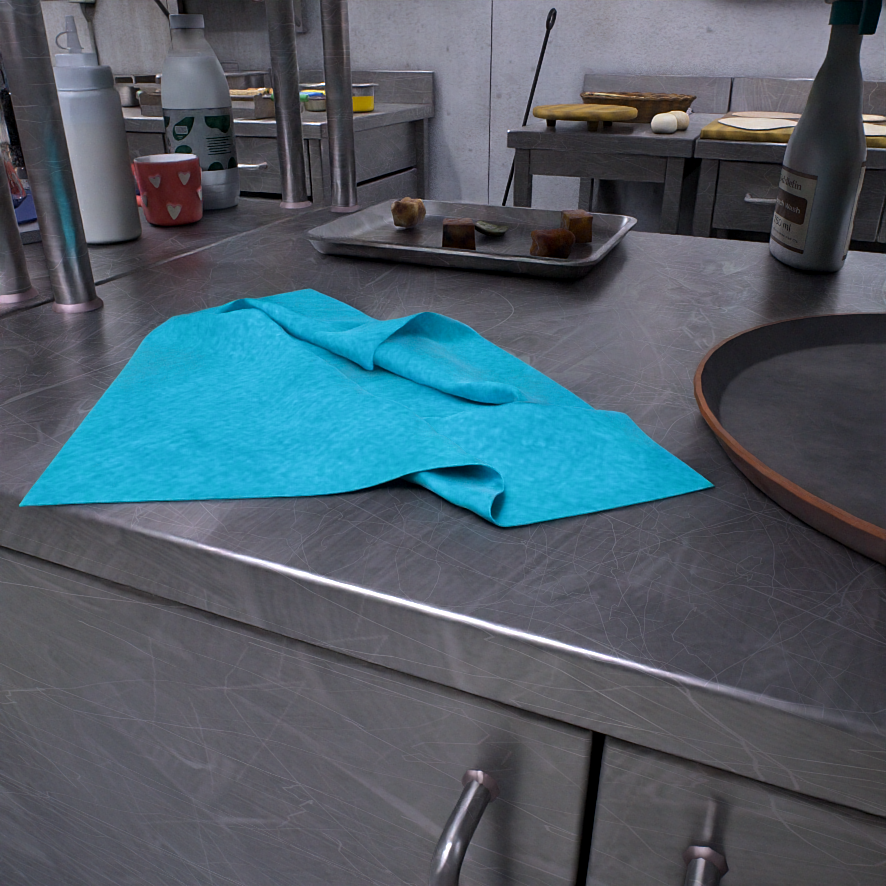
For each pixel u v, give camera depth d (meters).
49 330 0.600
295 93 0.969
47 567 0.407
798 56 2.196
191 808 0.452
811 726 0.259
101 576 0.383
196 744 0.421
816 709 0.259
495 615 0.302
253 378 0.504
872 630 0.293
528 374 0.515
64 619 0.421
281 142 0.991
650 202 2.517
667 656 0.281
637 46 2.346
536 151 1.892
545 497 0.377
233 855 0.455
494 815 0.348
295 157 0.998
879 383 0.492
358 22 2.645
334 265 0.766
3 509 0.392
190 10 2.868
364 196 2.412
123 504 0.374
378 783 0.371
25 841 0.570
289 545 0.344
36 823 0.548
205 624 0.373
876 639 0.288
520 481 0.391
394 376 0.510
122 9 2.977
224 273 0.742
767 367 0.516
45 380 0.513
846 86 0.687
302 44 2.755
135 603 0.389
